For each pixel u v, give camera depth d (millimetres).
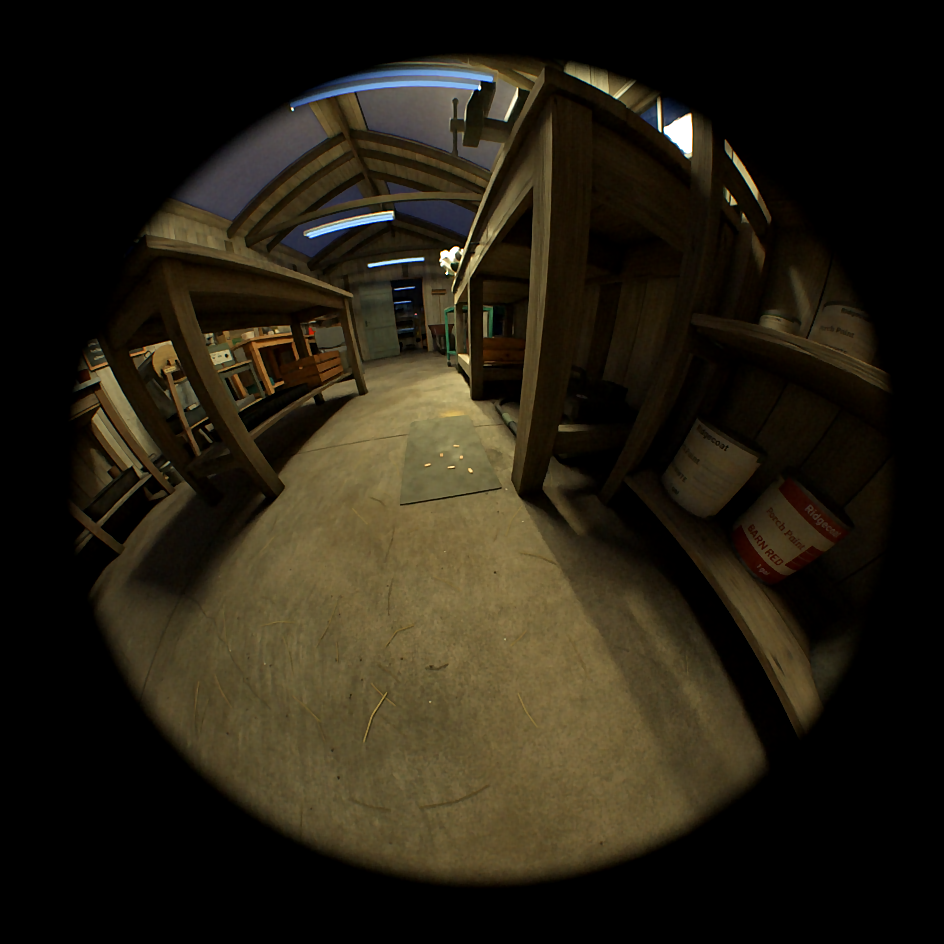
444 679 209
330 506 482
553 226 156
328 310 939
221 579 238
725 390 298
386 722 144
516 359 1152
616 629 252
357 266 2743
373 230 2090
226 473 595
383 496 524
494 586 340
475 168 782
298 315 873
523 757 114
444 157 645
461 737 140
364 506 490
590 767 86
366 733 123
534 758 111
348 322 1029
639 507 482
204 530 327
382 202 1002
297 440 830
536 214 167
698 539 248
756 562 156
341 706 147
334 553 371
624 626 253
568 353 299
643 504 490
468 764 107
